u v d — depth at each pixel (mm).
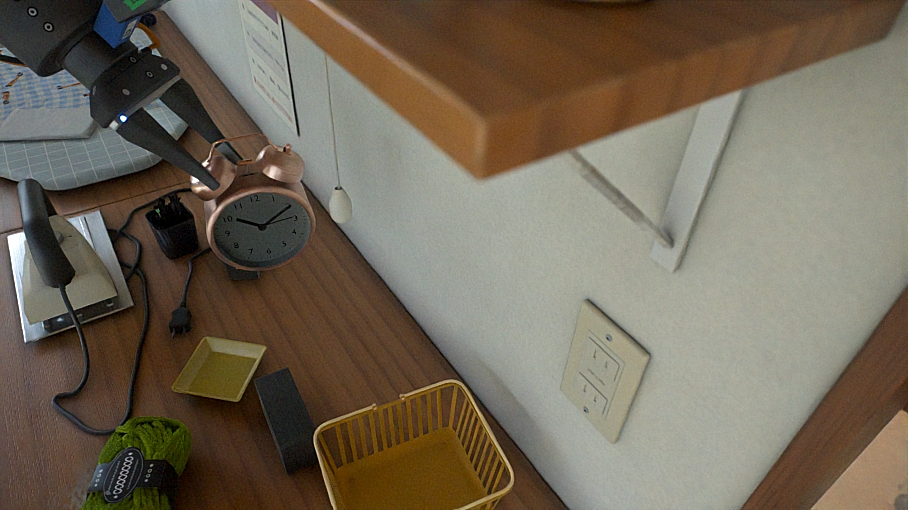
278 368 758
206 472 649
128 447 603
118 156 1054
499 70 163
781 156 303
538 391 604
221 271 888
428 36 179
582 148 426
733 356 374
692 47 181
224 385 729
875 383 294
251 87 1159
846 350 310
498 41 178
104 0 483
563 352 539
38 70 518
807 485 350
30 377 732
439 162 615
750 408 377
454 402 667
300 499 630
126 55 545
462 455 669
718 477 424
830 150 282
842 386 310
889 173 264
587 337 487
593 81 160
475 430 634
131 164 1043
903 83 248
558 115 156
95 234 922
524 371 614
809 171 294
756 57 195
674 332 411
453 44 175
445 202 634
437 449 677
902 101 250
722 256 355
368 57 182
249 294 855
